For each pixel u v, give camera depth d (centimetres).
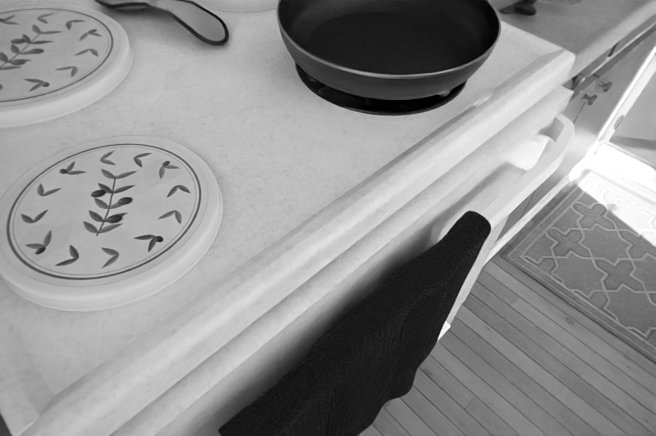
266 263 42.0
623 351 136.4
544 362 133.3
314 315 47.5
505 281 150.2
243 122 56.0
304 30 65.3
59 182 46.0
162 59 63.9
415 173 50.3
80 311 39.4
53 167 47.3
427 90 53.4
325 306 48.2
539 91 63.3
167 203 44.7
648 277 152.4
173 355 36.6
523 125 64.1
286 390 42.1
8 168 49.8
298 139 54.4
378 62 61.7
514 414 123.9
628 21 88.0
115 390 34.6
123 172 47.2
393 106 65.4
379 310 47.5
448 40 65.7
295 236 44.2
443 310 67.9
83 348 37.4
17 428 32.7
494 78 63.6
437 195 55.2
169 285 41.2
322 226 44.9
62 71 57.8
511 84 61.2
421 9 69.5
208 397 40.7
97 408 33.8
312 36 65.4
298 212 47.2
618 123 175.8
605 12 89.8
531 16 88.3
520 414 123.9
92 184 46.0
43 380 35.7
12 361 36.0
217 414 44.4
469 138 55.0
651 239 162.5
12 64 58.3
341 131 55.5
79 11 67.1
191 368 39.0
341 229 45.1
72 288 38.6
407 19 69.2
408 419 122.0
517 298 146.3
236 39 67.9
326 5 68.8
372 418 72.2
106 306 39.5
